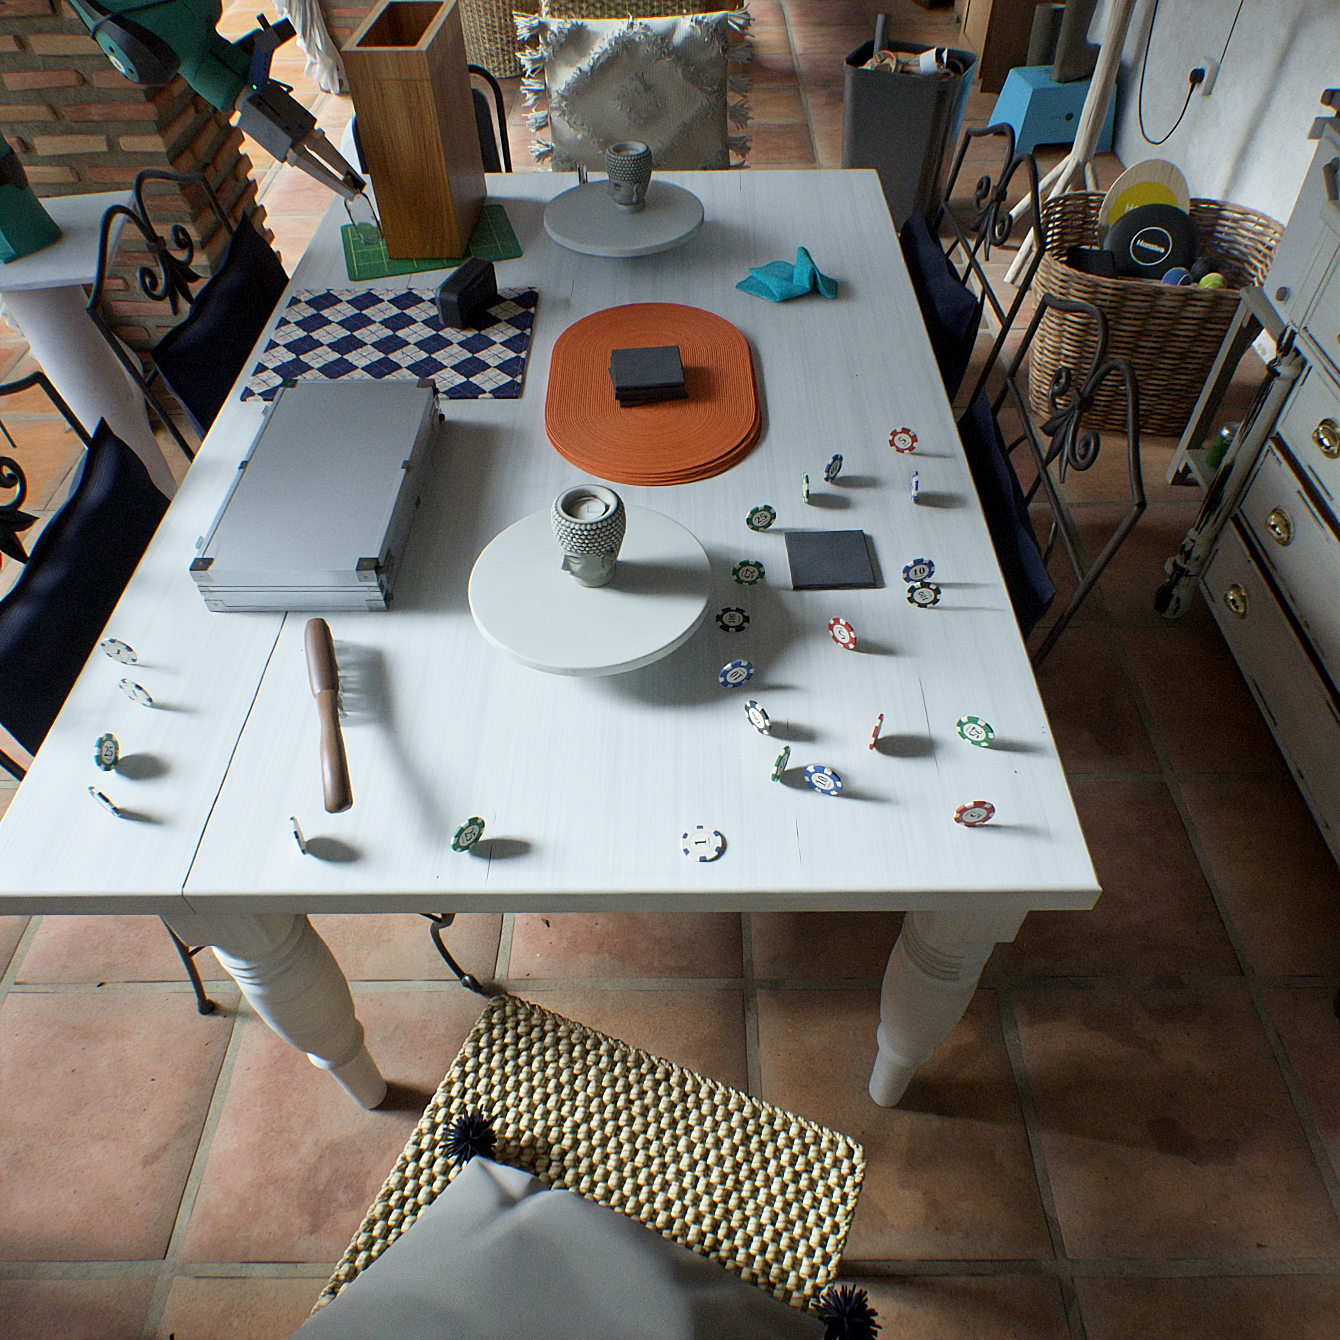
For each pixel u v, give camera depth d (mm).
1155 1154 1491
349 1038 1359
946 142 3240
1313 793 1735
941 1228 1429
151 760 1032
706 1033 1620
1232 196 3084
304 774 1018
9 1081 1580
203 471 1355
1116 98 3910
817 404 1446
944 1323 1353
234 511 1196
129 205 1833
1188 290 2290
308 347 1555
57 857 956
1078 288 2364
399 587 1200
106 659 1127
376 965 1703
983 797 991
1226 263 2640
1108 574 2328
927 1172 1478
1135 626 2217
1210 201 2590
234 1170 1490
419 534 1264
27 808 994
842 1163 1056
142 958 1716
